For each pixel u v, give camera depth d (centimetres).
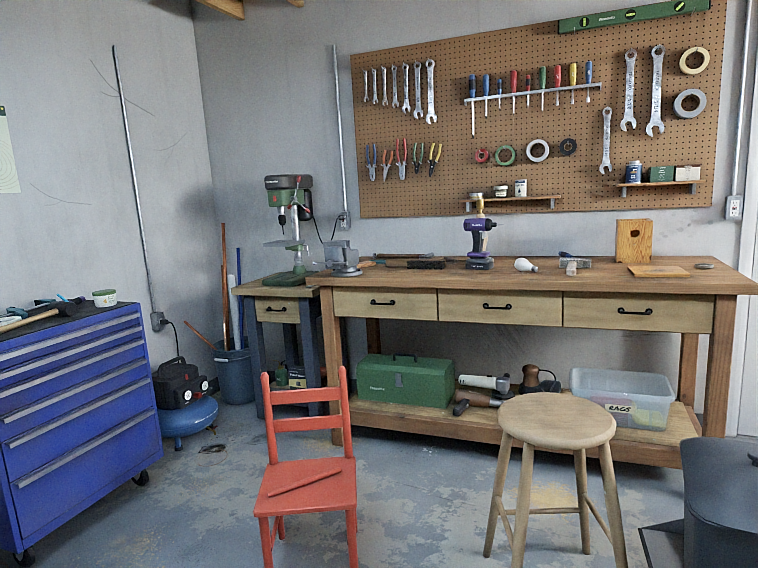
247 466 242.6
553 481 216.3
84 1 242.3
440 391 246.0
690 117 219.3
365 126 279.7
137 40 271.6
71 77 236.9
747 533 103.9
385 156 279.0
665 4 214.7
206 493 222.5
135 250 273.2
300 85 291.8
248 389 314.4
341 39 277.0
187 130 307.6
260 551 184.4
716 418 188.1
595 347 260.4
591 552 174.4
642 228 219.7
